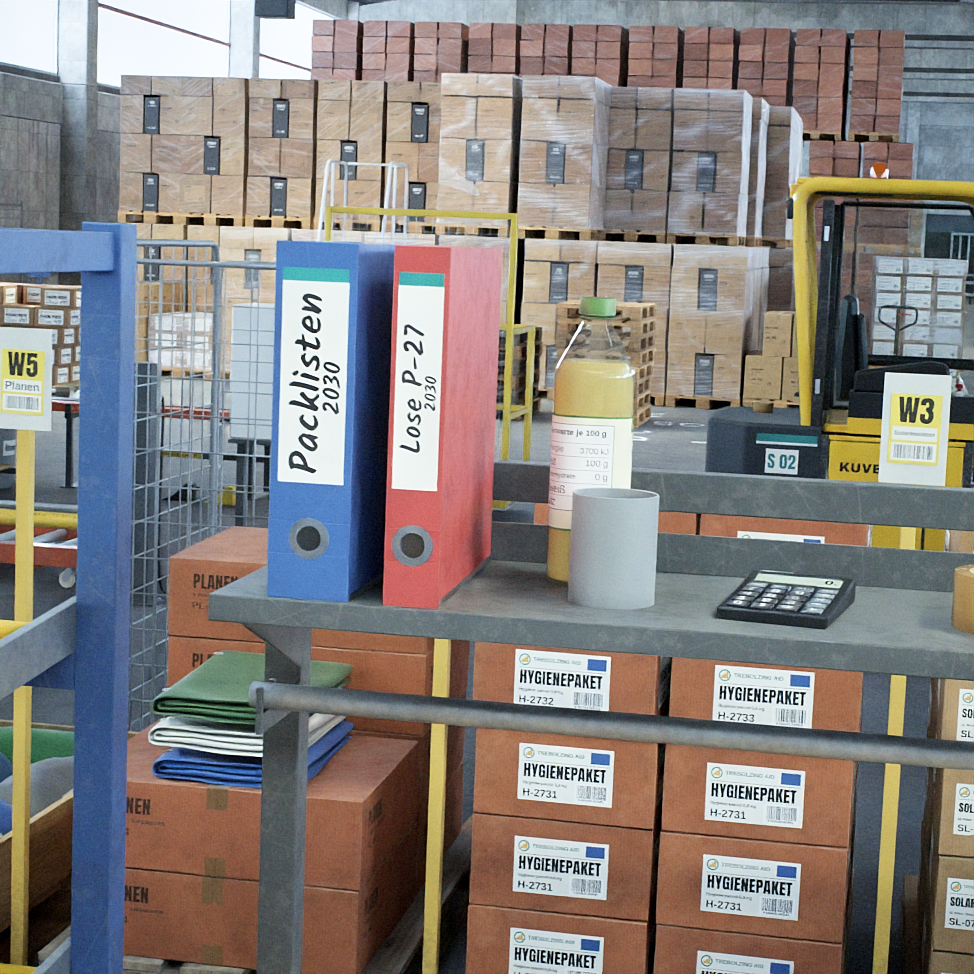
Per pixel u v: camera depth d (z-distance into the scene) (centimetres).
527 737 423.5
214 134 2383.2
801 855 414.4
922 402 401.6
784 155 2510.6
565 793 422.9
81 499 213.6
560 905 426.3
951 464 991.2
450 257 174.8
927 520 198.8
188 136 2390.0
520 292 2292.1
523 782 424.5
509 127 2188.8
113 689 215.4
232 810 438.9
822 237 991.3
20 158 3194.2
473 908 430.2
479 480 196.9
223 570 495.5
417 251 175.2
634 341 1903.3
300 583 180.7
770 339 2152.8
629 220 2300.0
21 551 443.7
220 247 2431.0
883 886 414.5
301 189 2369.7
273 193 2377.4
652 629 174.0
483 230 2258.9
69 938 221.6
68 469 1330.1
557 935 426.8
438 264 175.1
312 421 178.8
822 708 409.1
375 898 450.6
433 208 2342.5
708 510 202.9
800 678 409.1
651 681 415.2
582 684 418.2
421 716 195.5
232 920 441.7
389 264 187.3
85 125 3330.2
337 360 177.7
